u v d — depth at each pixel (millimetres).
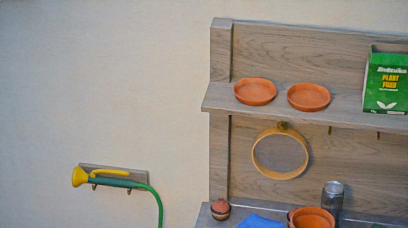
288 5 2222
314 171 2481
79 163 2698
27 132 2678
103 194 2773
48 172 2764
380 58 2089
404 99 2147
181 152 2598
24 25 2432
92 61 2460
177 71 2420
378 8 2174
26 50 2484
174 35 2349
